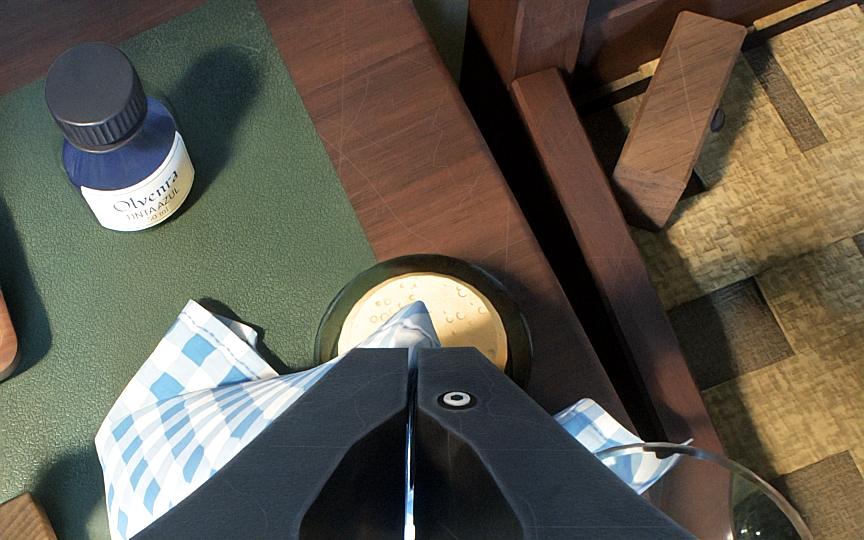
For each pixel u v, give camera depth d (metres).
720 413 0.400
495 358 0.301
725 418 0.399
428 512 0.131
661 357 0.363
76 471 0.351
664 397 0.359
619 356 0.373
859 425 0.392
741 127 0.433
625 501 0.102
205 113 0.373
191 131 0.372
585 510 0.101
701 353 0.413
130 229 0.358
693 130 0.384
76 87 0.310
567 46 0.396
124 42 0.384
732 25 0.394
